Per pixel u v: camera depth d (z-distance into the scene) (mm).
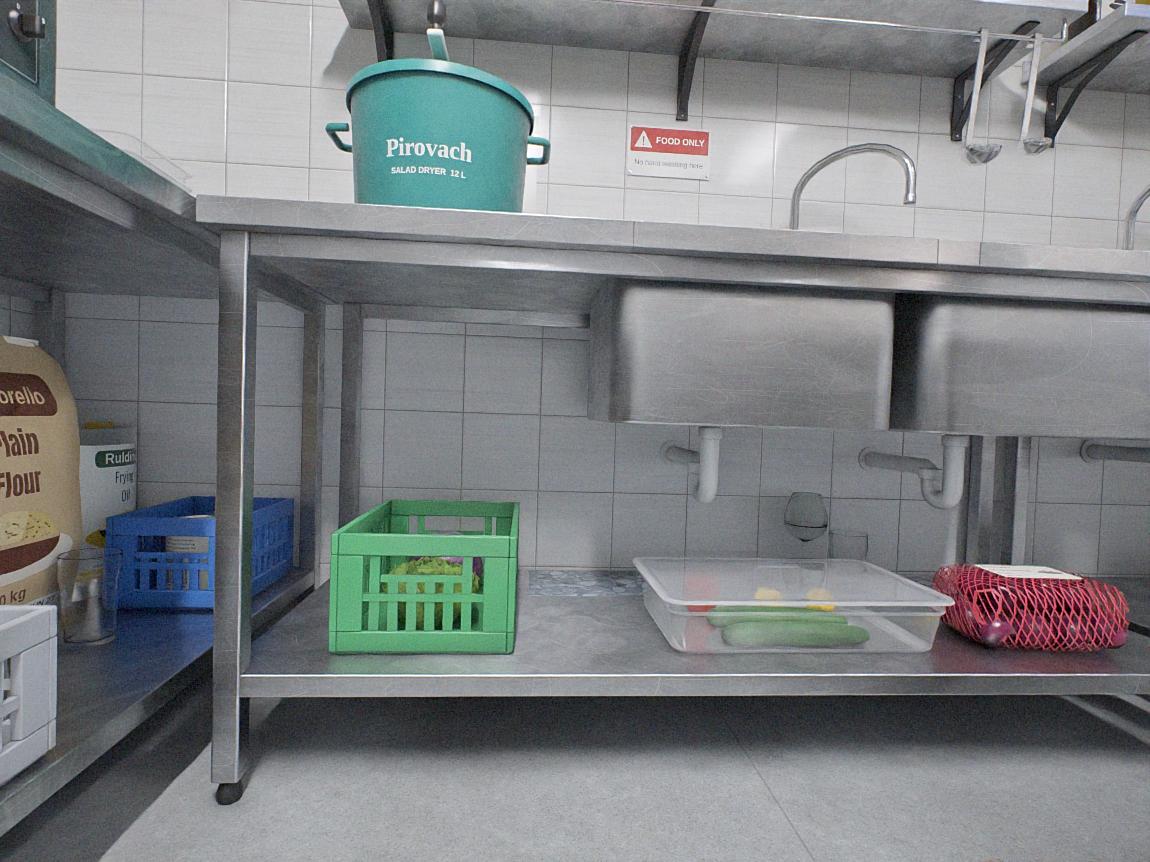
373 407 1590
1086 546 1764
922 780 1062
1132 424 1099
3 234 981
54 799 934
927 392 1088
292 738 1127
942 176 1693
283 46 1543
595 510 1645
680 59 1615
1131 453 1614
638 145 1618
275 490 1576
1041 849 898
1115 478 1764
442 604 1074
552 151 1605
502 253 945
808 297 1043
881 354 1059
